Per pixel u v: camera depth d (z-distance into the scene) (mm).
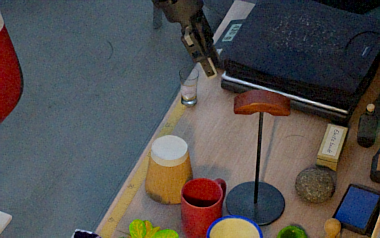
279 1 2540
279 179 2257
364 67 2363
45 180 3537
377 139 2337
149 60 3971
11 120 3751
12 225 3397
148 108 3780
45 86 3878
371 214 2163
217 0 3627
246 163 2293
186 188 2127
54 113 3772
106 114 3762
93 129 3709
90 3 4233
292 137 2347
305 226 2160
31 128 3719
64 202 3463
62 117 3756
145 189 2237
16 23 4150
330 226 2063
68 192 3495
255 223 2066
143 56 3988
